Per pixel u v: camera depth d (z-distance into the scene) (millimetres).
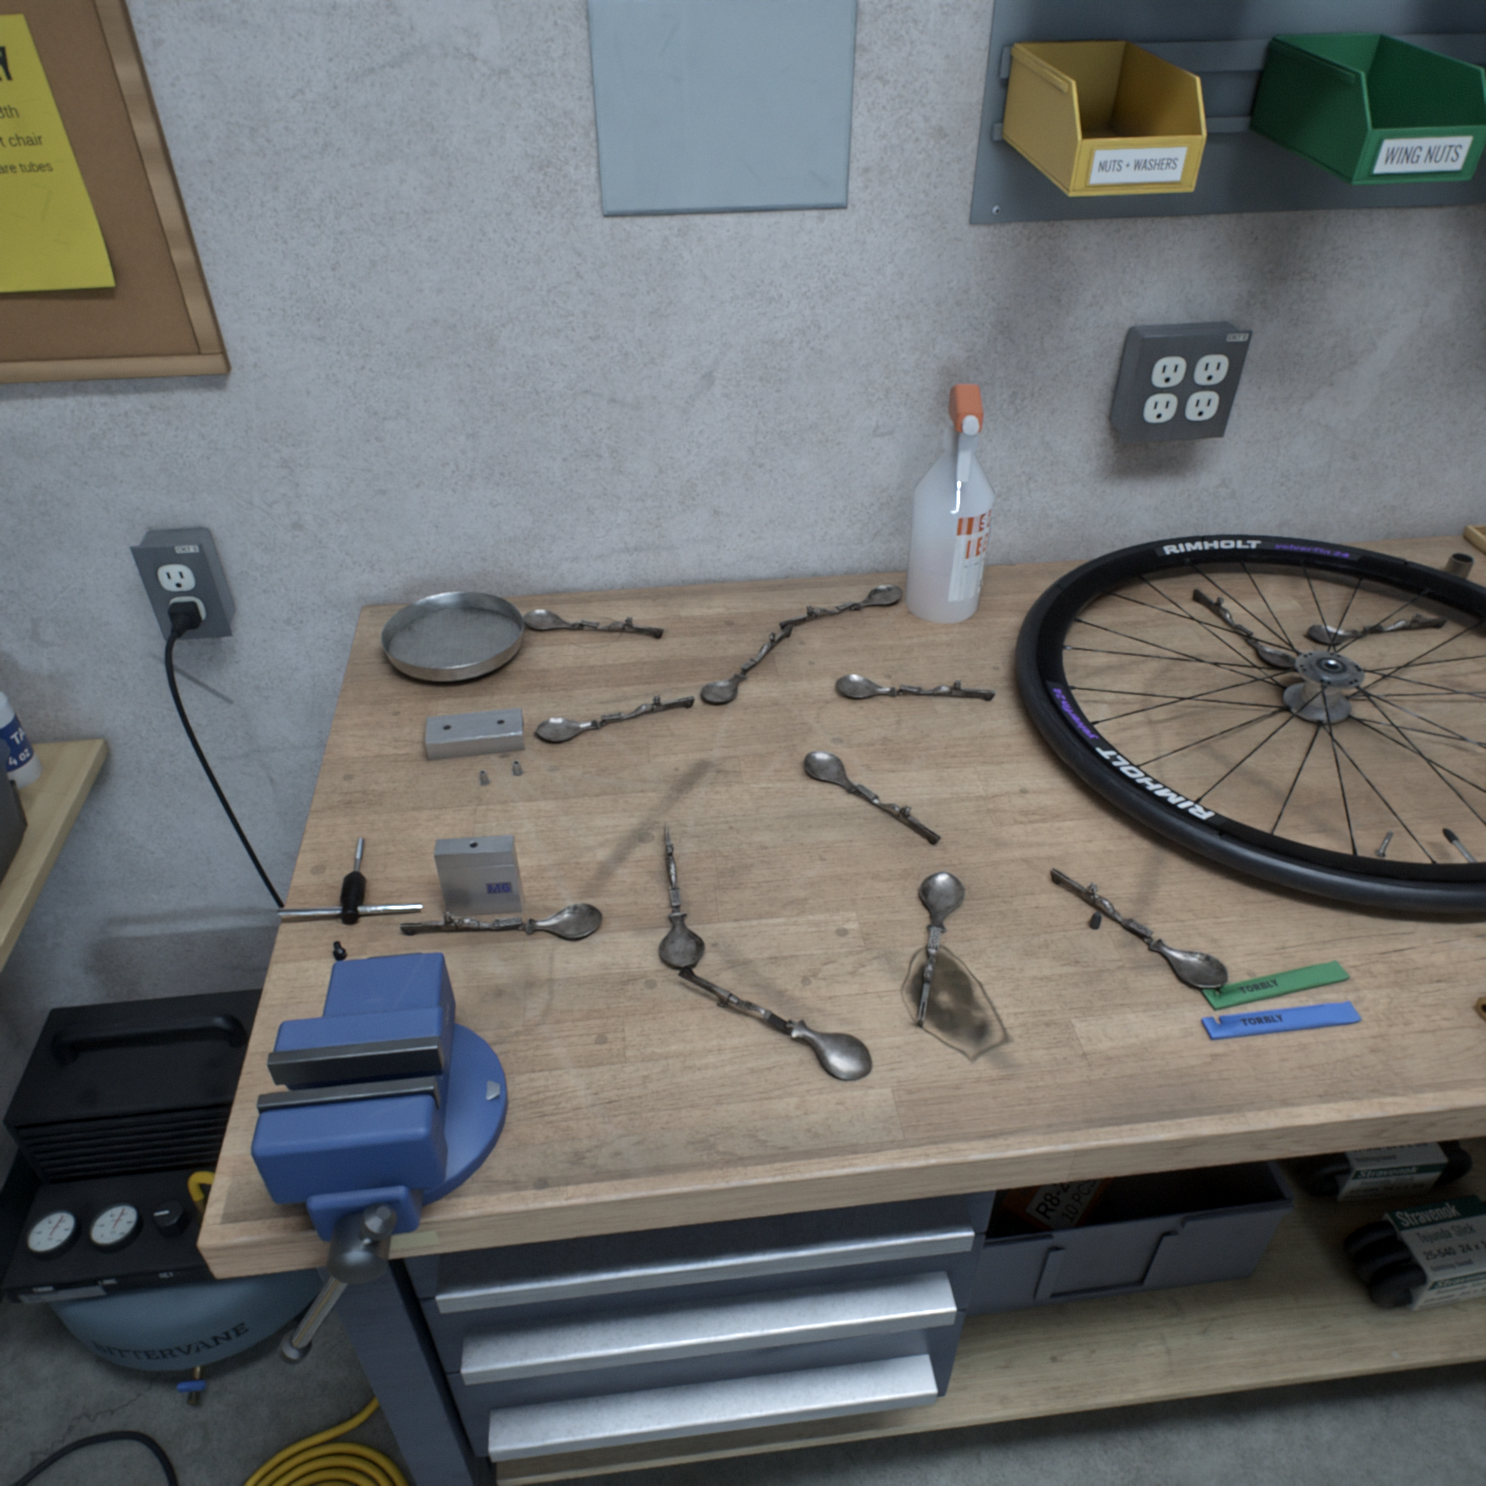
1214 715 1147
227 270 1089
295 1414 1491
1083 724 1078
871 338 1201
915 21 1028
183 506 1227
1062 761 1092
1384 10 1064
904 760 1094
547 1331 941
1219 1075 820
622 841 1009
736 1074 822
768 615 1293
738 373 1207
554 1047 840
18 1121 1357
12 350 1100
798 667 1214
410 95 1018
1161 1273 1341
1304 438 1334
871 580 1351
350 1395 1508
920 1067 826
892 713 1151
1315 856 940
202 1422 1484
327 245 1085
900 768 1085
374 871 981
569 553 1314
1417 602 1308
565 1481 1430
